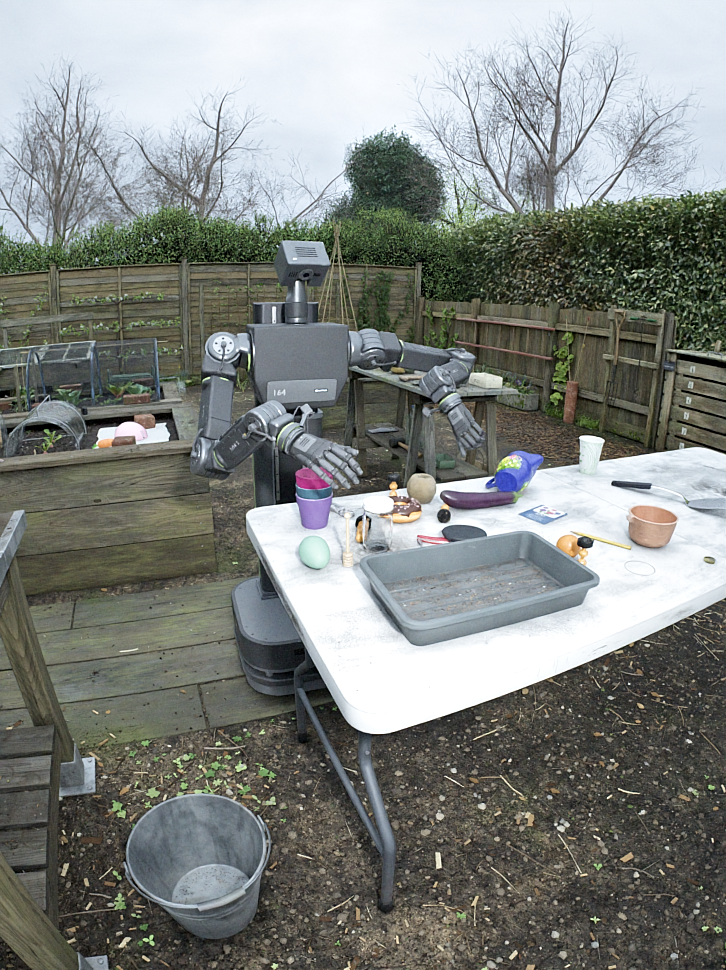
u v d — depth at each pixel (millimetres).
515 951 848
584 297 7183
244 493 3488
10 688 1541
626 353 5101
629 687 1699
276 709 1616
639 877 992
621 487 1513
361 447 3794
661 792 1240
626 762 1370
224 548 2709
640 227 5963
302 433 1056
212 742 1457
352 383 3857
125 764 1325
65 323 6777
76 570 2189
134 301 7100
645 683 1713
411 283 8760
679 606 895
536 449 4717
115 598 2179
